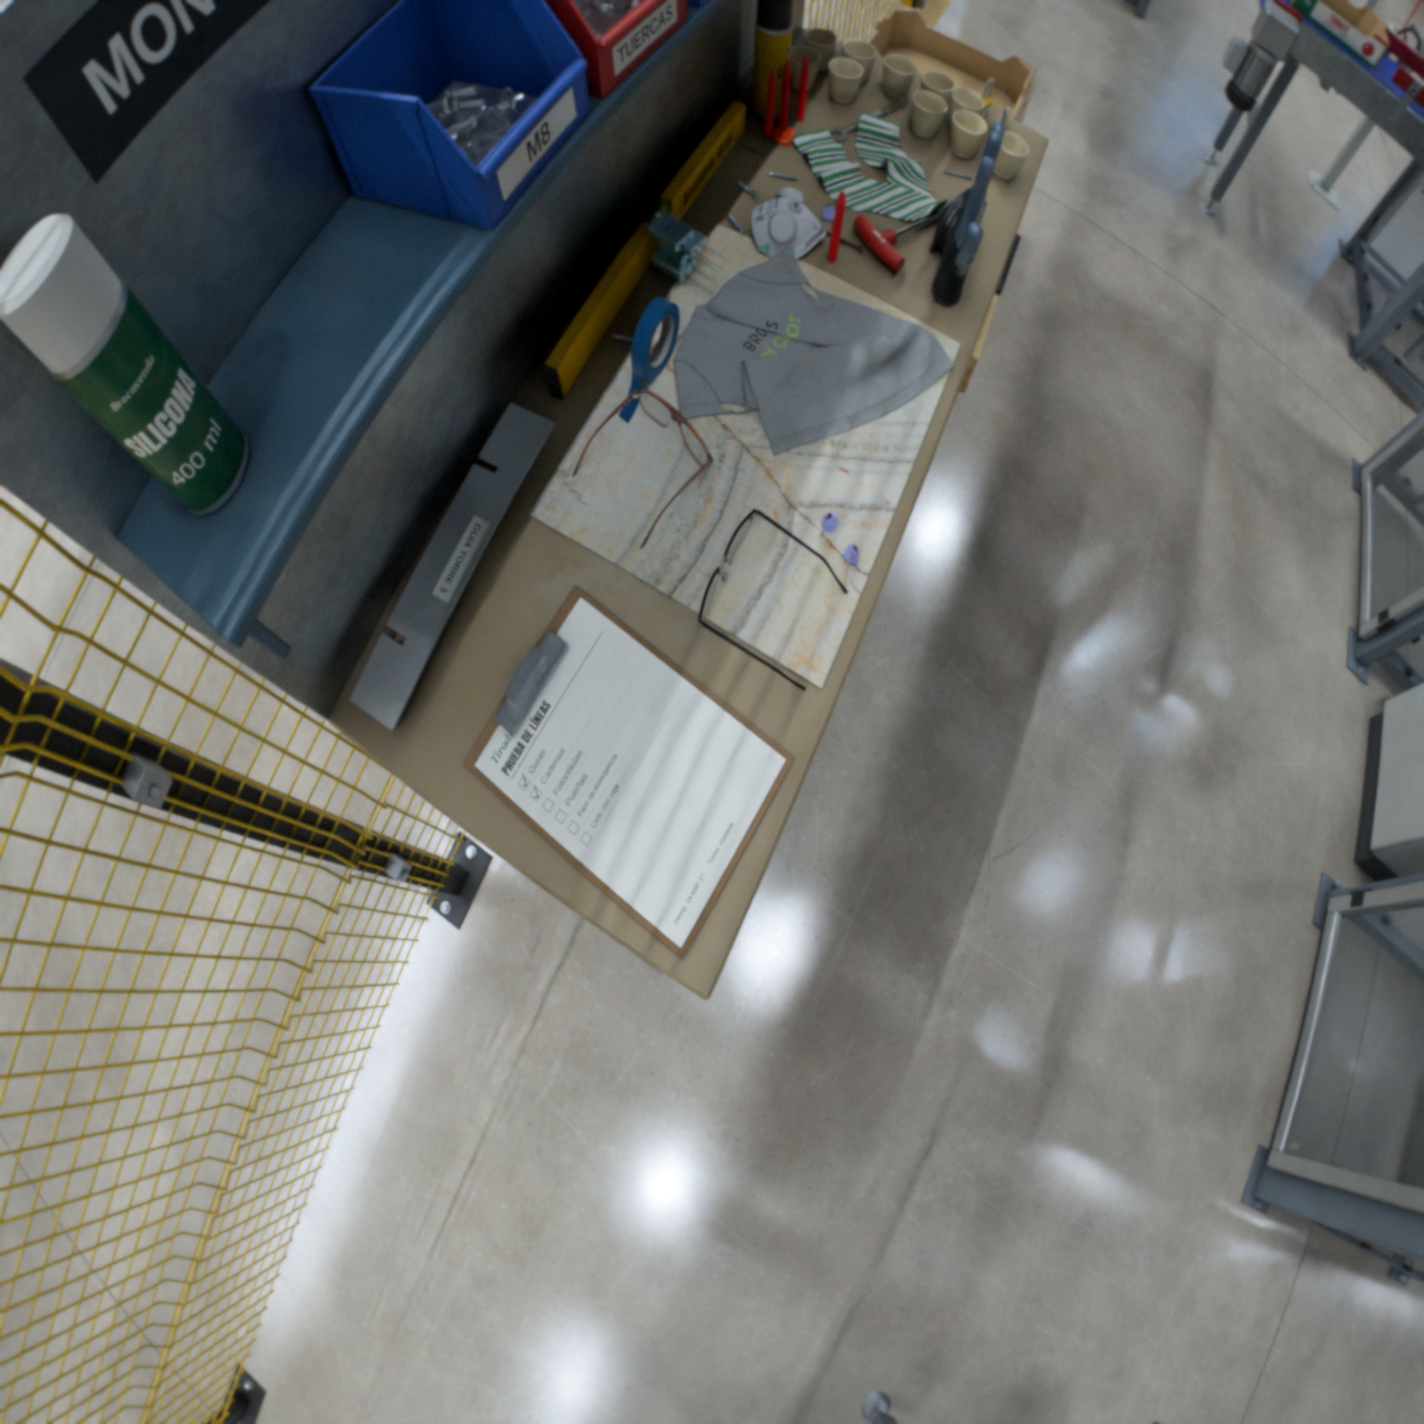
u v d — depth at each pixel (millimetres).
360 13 384
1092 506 1865
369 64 413
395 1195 1438
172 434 337
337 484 631
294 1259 1383
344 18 375
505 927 1593
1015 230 965
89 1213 1360
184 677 1733
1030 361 1985
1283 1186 1306
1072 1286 1385
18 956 1522
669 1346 1370
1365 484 1849
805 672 782
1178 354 2029
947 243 846
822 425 855
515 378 855
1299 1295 1328
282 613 626
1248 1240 1382
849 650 791
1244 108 1737
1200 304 2100
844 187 970
